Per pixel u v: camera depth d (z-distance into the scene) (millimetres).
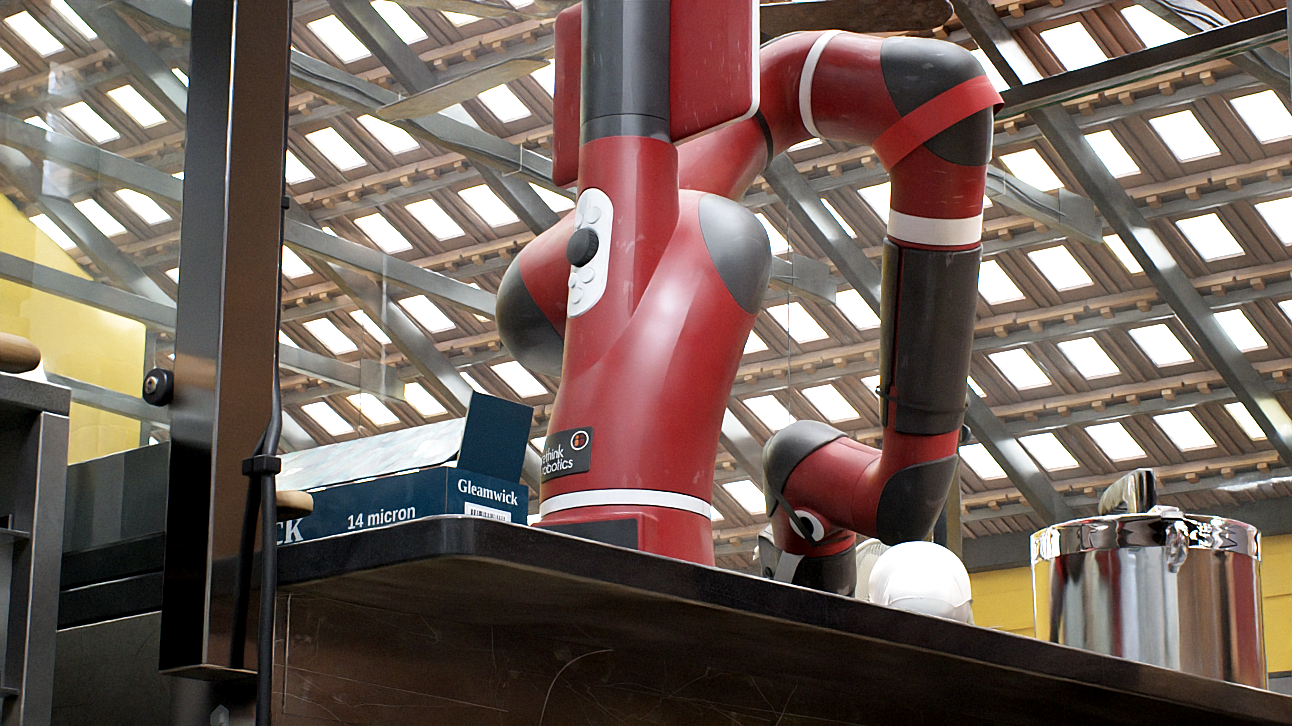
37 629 1987
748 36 2272
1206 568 2758
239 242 1971
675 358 2227
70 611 2090
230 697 1939
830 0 5036
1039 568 2839
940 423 2711
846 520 2790
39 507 2005
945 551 2317
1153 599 2744
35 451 2017
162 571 2026
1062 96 3877
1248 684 2754
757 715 2281
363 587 1932
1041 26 8226
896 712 2414
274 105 2017
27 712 1969
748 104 2258
